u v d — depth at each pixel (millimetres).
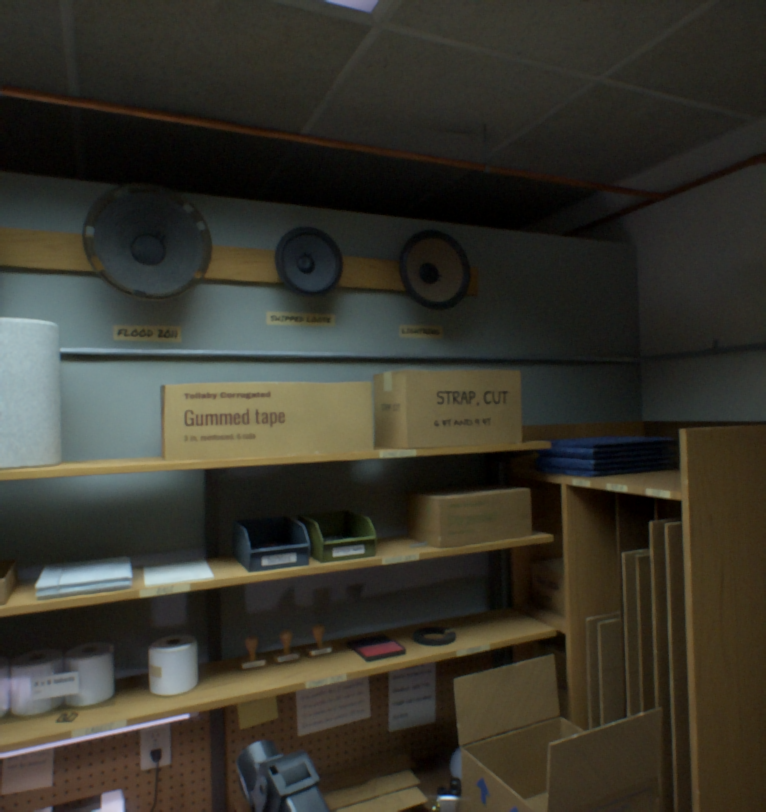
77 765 1485
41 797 1453
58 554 1517
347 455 1526
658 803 1580
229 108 1733
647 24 1404
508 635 1733
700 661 1406
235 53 1469
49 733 1252
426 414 1620
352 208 2617
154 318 1622
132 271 1513
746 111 1840
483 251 2048
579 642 1781
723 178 2003
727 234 1993
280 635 1590
